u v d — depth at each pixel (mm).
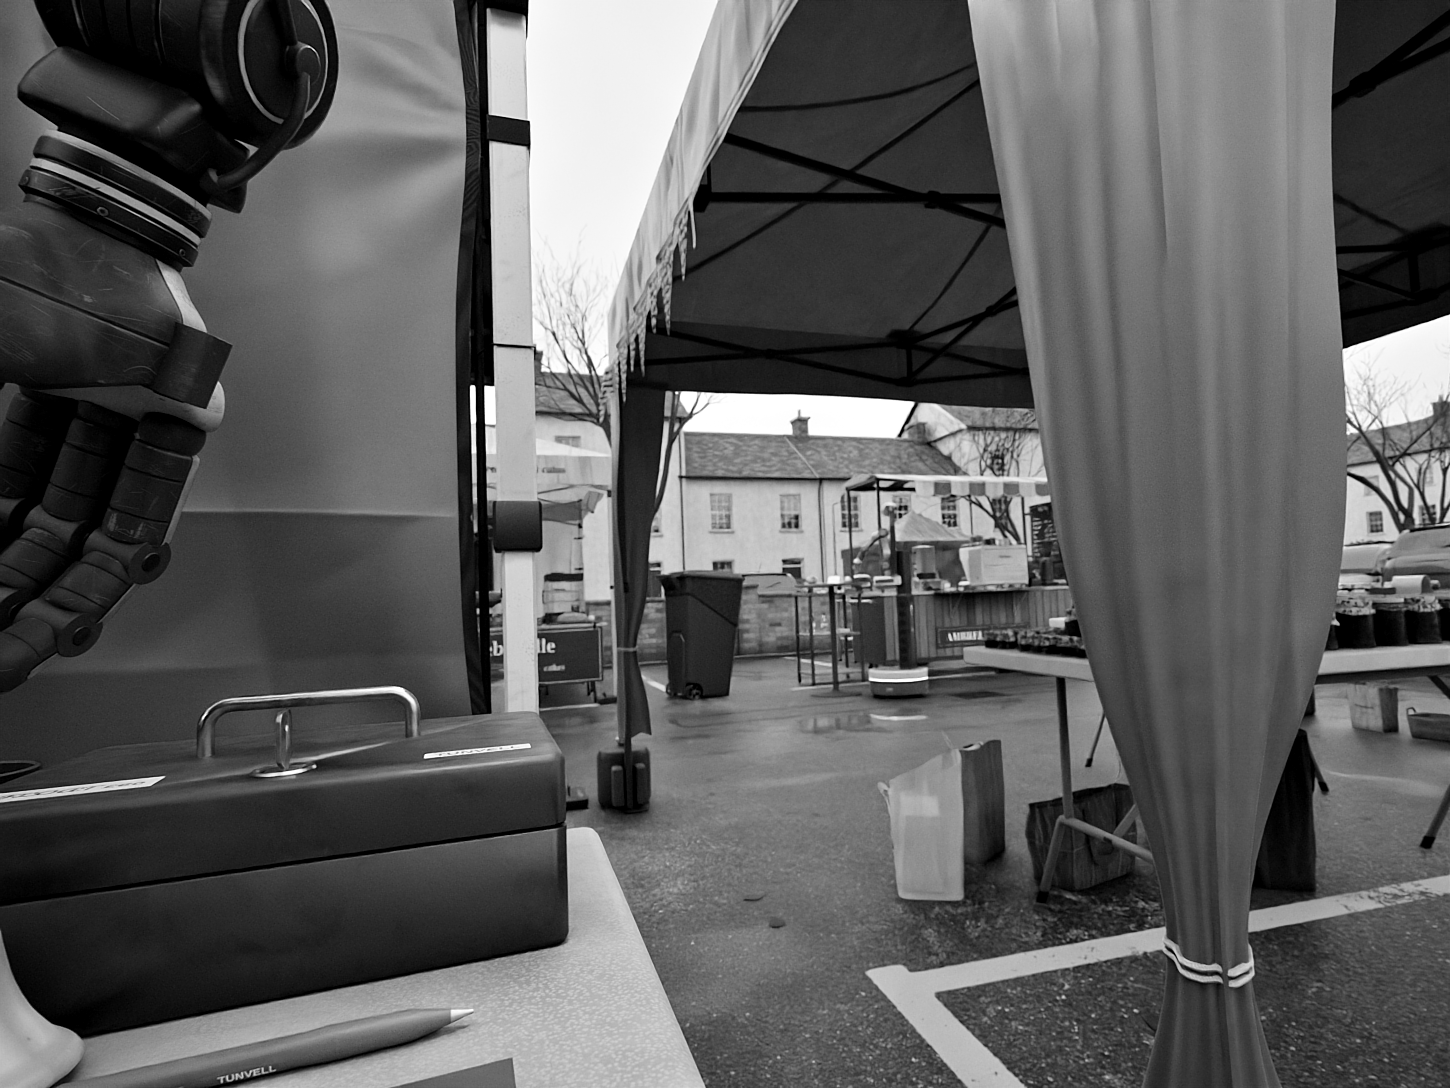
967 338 4092
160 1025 309
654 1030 291
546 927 364
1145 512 596
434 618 689
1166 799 585
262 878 325
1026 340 739
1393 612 1725
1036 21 700
